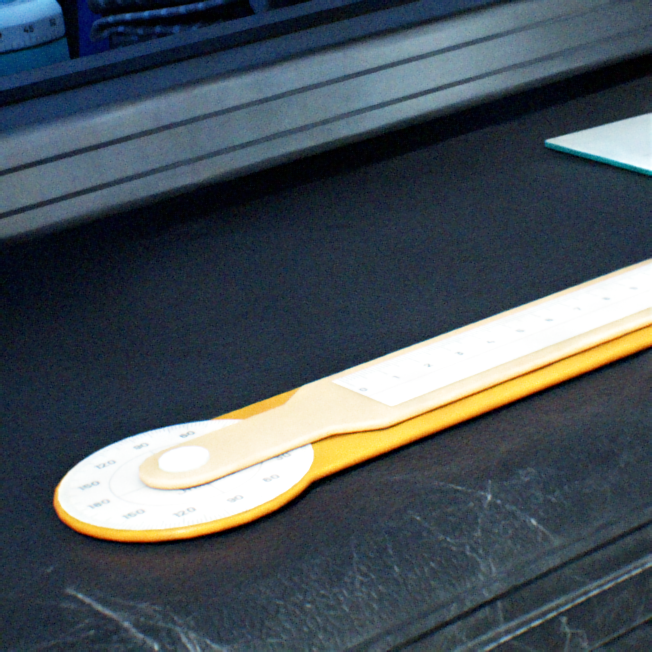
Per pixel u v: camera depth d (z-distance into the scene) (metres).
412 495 0.387
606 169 0.627
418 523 0.376
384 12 0.705
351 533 0.374
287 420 0.421
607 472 0.396
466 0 0.704
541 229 0.567
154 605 0.354
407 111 0.670
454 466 0.398
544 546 0.378
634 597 0.383
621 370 0.440
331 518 0.381
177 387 0.477
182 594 0.357
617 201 0.584
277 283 0.556
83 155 0.595
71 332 0.537
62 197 0.592
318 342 0.495
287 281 0.556
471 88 0.686
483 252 0.554
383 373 0.442
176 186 0.617
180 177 0.617
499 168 0.652
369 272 0.553
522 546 0.376
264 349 0.496
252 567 0.365
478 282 0.526
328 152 0.722
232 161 0.628
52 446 0.446
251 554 0.370
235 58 0.651
